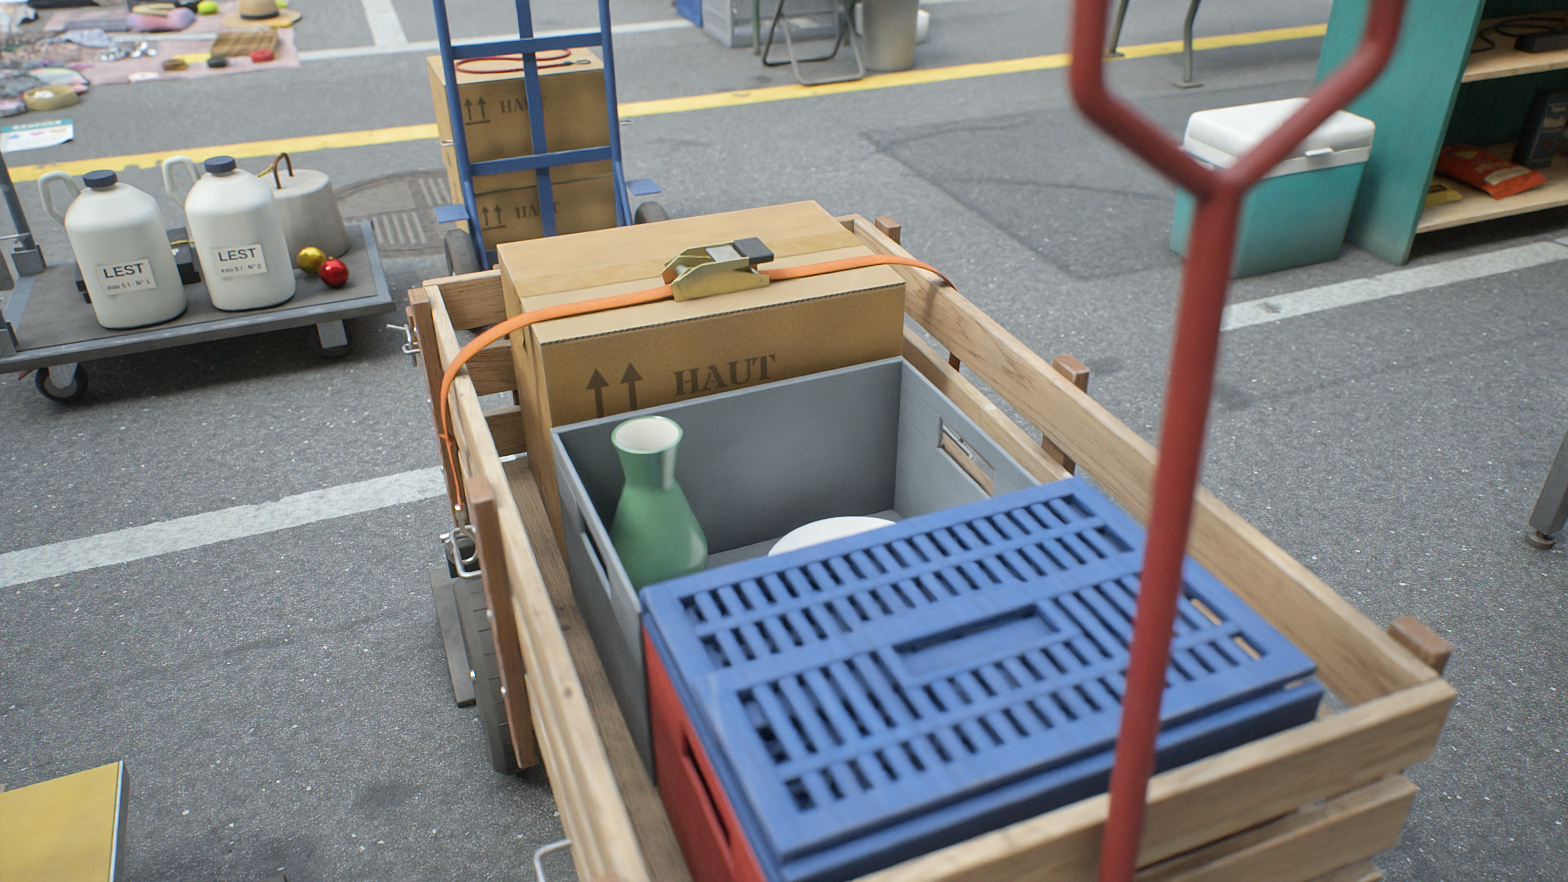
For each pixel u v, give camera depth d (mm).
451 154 2613
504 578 1023
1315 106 499
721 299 1228
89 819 1214
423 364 1346
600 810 713
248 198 2248
